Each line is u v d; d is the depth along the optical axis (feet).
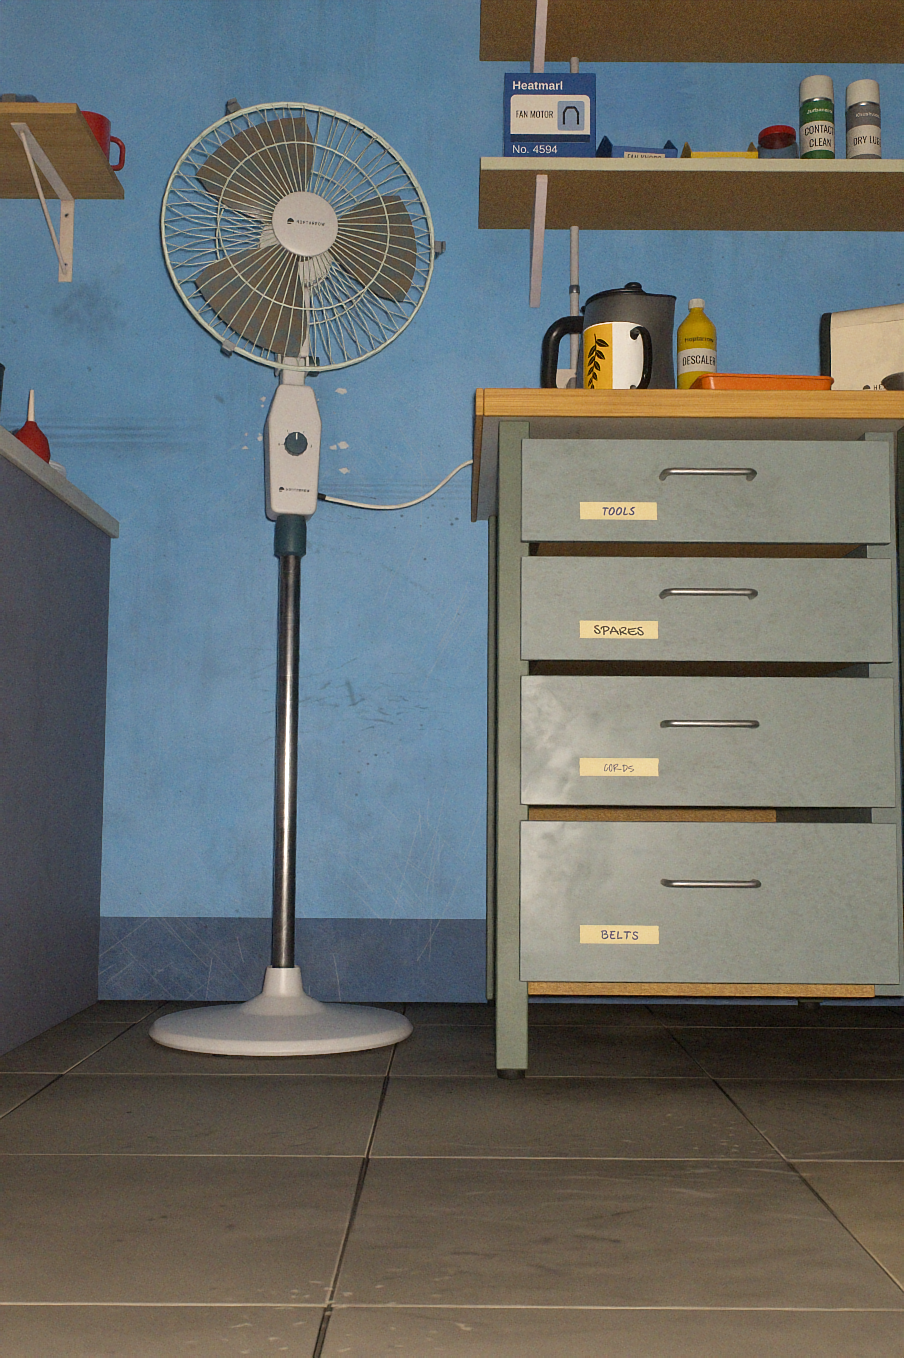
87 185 8.090
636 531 5.829
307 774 7.998
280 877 6.729
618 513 5.834
